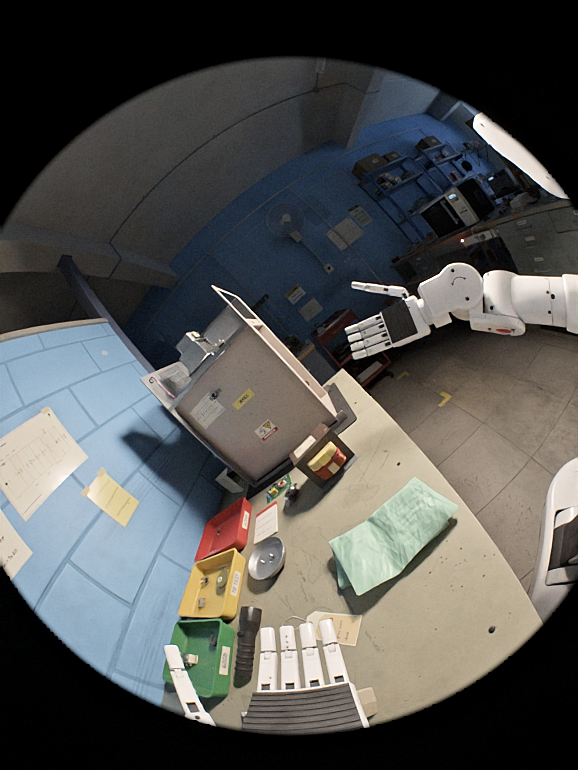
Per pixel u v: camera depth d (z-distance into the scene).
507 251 1.778
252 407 0.612
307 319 2.554
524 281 0.177
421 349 2.112
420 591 0.158
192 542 0.568
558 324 0.148
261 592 0.307
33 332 0.398
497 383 1.037
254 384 0.591
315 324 2.576
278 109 0.830
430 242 1.414
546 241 0.405
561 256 0.365
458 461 0.960
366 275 2.371
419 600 0.149
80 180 0.436
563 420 0.505
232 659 0.182
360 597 0.201
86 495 0.376
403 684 0.063
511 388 0.917
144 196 1.039
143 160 0.698
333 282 2.408
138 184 0.882
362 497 0.353
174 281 2.310
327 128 1.362
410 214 1.806
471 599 0.107
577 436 0.395
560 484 0.251
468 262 1.476
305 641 0.120
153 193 1.091
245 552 0.441
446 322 0.323
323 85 0.579
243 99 0.578
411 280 2.174
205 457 0.925
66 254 0.698
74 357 0.573
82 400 0.531
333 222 2.147
